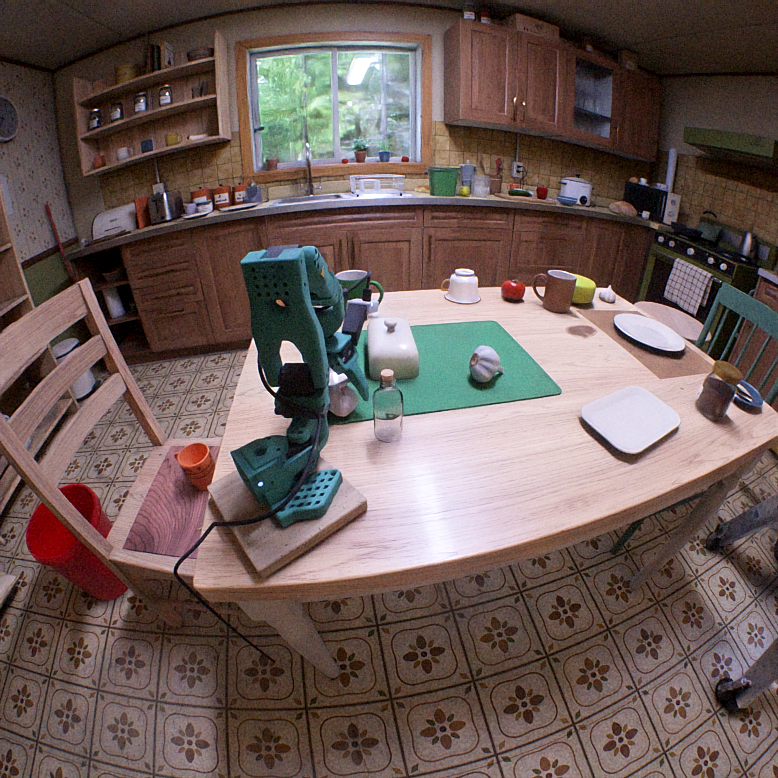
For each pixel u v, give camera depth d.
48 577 0.846
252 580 0.307
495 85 1.672
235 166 1.988
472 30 1.434
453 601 0.954
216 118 1.750
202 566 0.314
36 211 1.410
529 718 0.633
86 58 1.168
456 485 0.411
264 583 0.306
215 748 0.545
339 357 0.457
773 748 0.300
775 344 1.268
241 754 0.546
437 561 0.330
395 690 0.734
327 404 0.374
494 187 2.232
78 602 0.806
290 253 0.262
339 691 0.728
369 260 2.015
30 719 0.412
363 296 0.494
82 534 0.513
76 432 0.571
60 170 1.558
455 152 2.195
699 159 1.823
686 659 0.651
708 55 1.102
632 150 1.982
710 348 0.963
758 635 0.609
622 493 0.382
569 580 0.971
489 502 0.388
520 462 0.438
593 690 0.662
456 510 0.381
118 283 1.765
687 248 1.757
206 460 0.712
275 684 0.730
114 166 1.582
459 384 0.578
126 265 1.694
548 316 0.825
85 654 0.665
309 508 0.340
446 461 0.444
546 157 2.277
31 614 0.702
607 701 0.624
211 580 0.302
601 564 1.001
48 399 0.501
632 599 0.873
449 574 0.349
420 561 0.330
